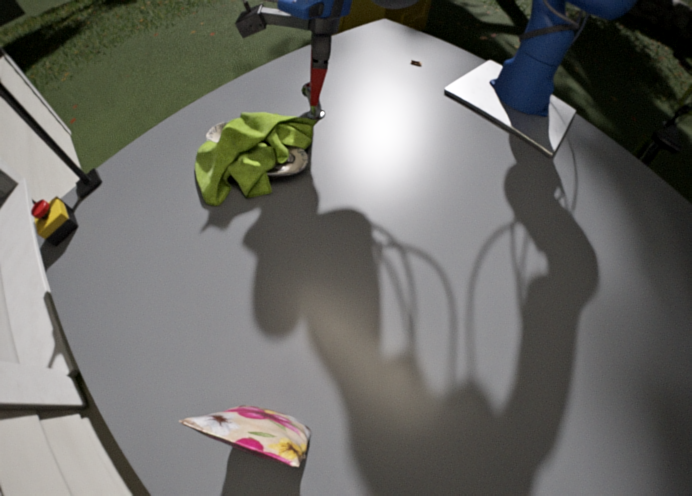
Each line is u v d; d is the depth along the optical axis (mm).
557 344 374
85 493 297
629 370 345
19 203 646
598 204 509
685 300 400
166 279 415
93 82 2387
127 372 344
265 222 466
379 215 476
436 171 526
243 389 347
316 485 292
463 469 299
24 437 273
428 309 403
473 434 320
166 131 584
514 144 578
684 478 252
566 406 329
